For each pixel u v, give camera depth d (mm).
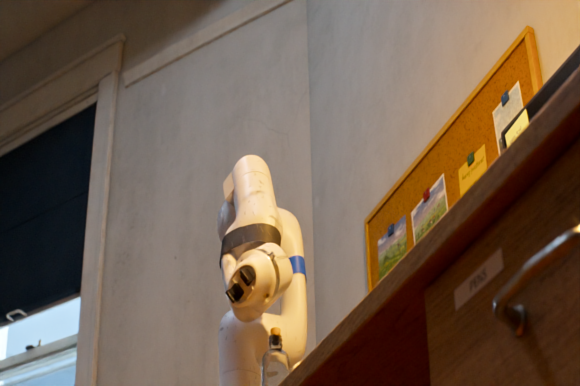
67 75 3755
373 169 2455
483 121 1955
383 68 2492
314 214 2781
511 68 1881
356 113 2612
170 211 3147
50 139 3722
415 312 919
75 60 3737
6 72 4100
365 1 2673
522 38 1851
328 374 1037
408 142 2293
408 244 2184
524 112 1457
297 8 3151
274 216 1612
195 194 3108
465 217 789
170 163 3233
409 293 887
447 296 832
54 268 3415
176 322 2951
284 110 3014
